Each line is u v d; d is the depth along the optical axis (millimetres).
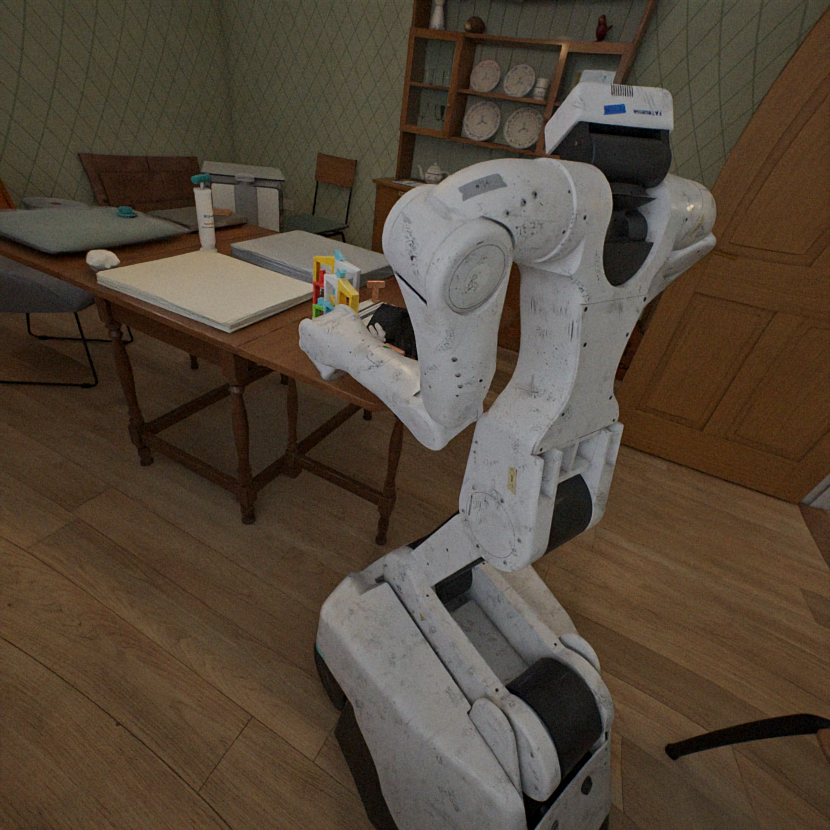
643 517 1897
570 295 514
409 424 652
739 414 2039
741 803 1144
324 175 3582
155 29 3190
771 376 1918
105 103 3048
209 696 1126
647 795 1101
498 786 747
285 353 1112
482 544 721
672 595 1580
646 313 2816
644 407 2204
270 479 1602
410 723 812
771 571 1744
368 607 978
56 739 1049
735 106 2444
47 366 2210
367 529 1635
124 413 1995
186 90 3457
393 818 883
